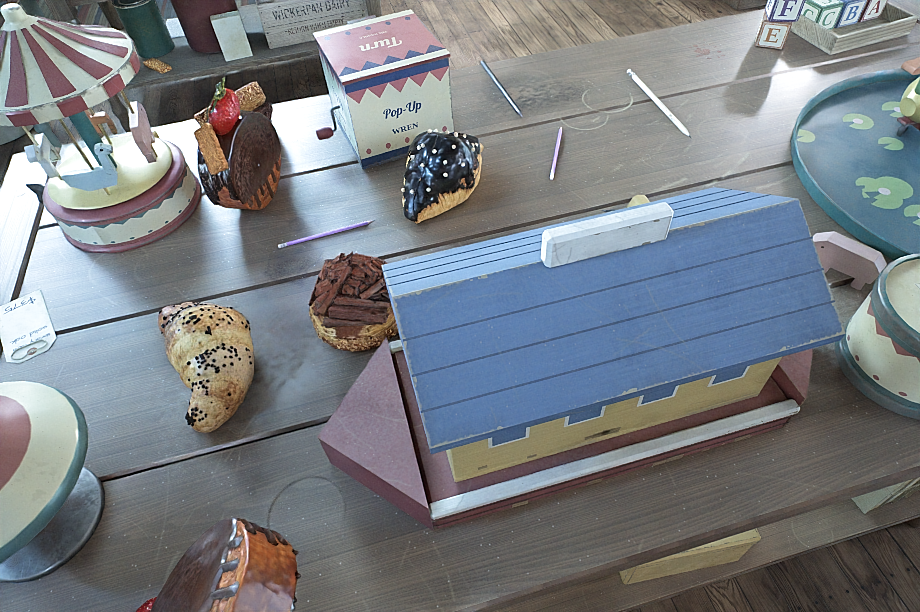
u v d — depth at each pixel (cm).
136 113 69.4
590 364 39.3
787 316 41.1
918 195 70.0
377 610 44.7
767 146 78.4
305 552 47.8
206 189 69.3
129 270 70.1
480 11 278.9
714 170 75.8
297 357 60.4
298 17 218.5
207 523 49.8
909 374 49.6
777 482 49.3
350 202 75.9
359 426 49.3
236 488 51.7
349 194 76.9
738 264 41.4
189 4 210.2
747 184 73.7
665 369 39.7
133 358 61.5
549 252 38.8
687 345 40.1
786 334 40.9
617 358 39.5
